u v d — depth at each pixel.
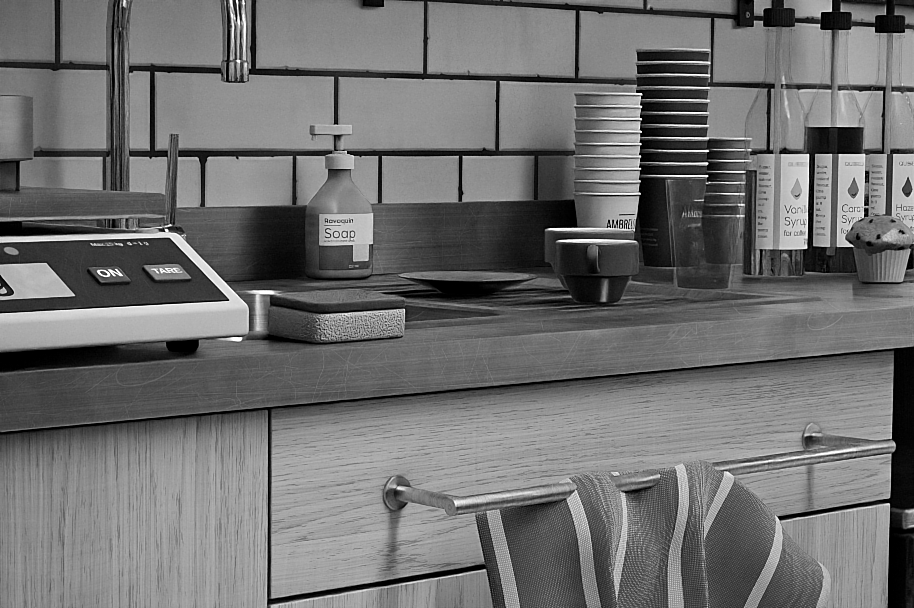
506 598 1.808
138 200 1.738
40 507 1.597
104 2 2.344
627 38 2.857
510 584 1.807
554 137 2.784
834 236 2.615
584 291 2.226
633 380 1.988
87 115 2.340
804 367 2.141
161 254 1.713
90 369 1.593
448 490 1.852
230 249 2.451
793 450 2.139
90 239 1.698
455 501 1.743
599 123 2.665
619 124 2.665
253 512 1.721
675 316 2.060
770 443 2.116
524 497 1.788
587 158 2.675
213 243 2.436
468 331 1.891
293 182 2.522
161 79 2.397
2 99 1.725
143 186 2.391
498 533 1.810
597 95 2.663
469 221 2.678
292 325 1.786
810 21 3.089
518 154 2.745
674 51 2.724
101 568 1.634
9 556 1.583
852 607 2.213
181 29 2.410
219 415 1.694
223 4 2.079
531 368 1.877
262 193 2.494
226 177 2.461
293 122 2.516
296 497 1.748
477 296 2.311
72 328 1.593
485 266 2.700
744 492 1.950
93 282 1.640
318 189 2.546
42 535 1.599
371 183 2.596
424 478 1.834
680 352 1.996
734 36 2.989
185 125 2.421
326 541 1.770
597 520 1.818
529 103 2.752
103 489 1.631
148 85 2.387
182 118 2.418
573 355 1.909
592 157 2.670
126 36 2.222
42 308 1.584
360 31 2.571
